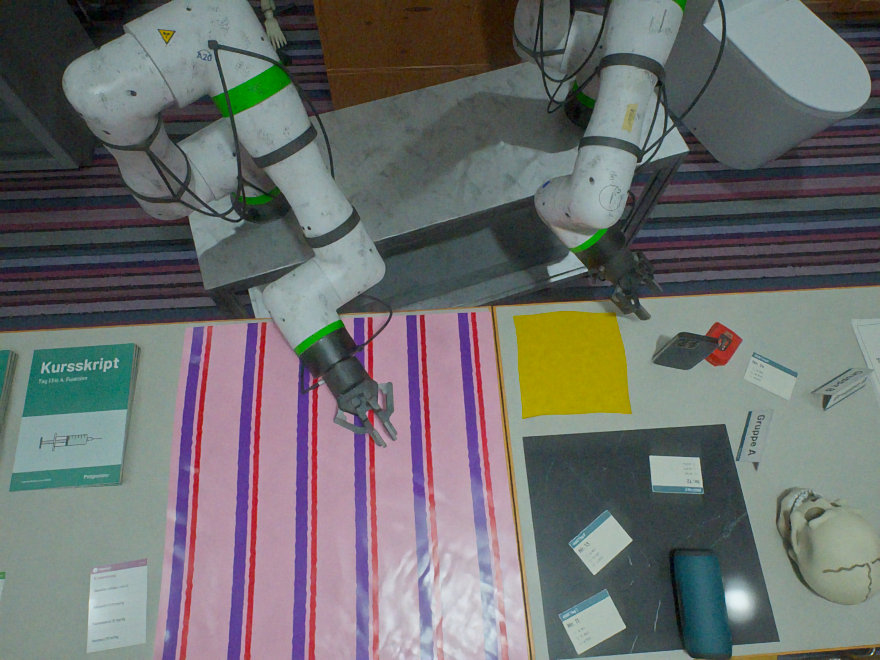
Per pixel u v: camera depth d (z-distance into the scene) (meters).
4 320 2.104
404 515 1.183
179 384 1.270
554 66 1.433
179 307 2.140
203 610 1.110
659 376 1.307
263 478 1.202
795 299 1.387
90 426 1.209
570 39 1.364
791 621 1.131
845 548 1.041
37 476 1.170
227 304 1.467
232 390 1.269
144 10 2.674
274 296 1.057
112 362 1.260
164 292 2.160
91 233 2.243
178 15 0.821
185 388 1.267
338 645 1.095
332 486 1.200
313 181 0.990
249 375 1.282
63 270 2.183
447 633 1.107
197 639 1.092
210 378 1.277
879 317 1.375
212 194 1.248
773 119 2.132
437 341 1.323
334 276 1.066
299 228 1.429
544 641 1.107
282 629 1.102
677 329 1.350
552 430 1.256
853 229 2.341
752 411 1.271
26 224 2.250
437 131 1.549
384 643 1.098
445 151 1.526
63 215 2.269
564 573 1.150
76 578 1.125
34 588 1.117
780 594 1.148
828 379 1.315
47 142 2.125
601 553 1.164
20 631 1.090
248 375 1.282
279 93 0.907
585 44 1.363
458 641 1.102
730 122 2.289
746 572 1.160
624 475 1.223
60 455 1.186
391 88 2.013
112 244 2.228
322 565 1.145
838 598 1.070
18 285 2.156
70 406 1.223
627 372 1.309
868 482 1.233
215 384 1.273
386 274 1.931
